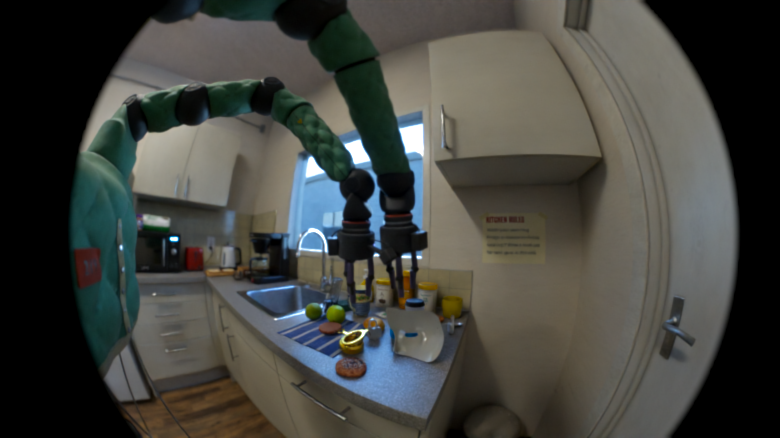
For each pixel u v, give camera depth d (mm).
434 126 588
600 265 439
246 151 1565
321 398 370
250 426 537
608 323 334
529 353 642
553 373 571
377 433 294
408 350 439
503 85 487
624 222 310
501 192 759
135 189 421
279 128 1675
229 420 492
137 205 530
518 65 458
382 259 354
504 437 410
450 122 565
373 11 709
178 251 757
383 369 365
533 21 436
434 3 635
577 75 360
